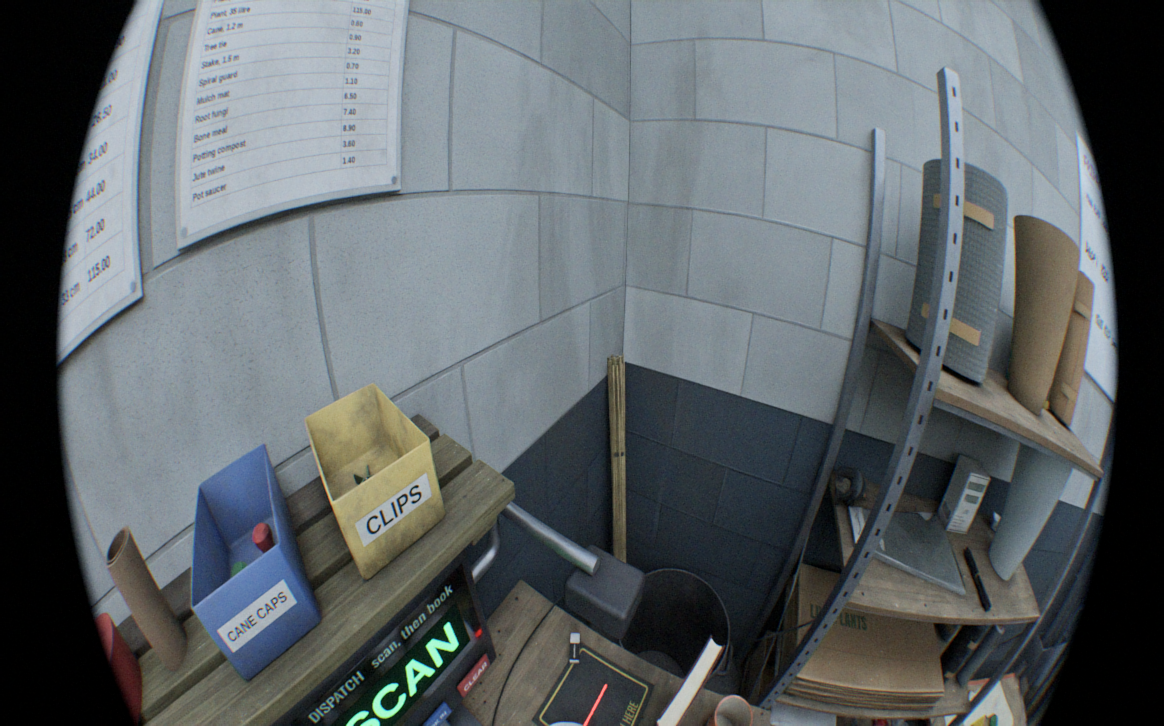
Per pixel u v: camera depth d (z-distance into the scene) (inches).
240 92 4.65
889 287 23.41
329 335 11.75
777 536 37.97
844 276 26.58
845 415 28.41
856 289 26.02
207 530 4.54
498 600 27.39
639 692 20.61
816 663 22.74
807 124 24.56
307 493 10.44
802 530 34.16
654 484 47.71
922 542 17.97
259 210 7.18
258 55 4.75
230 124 4.74
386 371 15.09
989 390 10.20
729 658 33.51
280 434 9.66
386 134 11.93
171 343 4.03
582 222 30.30
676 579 45.08
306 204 9.22
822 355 30.06
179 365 4.50
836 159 23.78
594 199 31.53
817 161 25.16
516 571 29.60
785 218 29.05
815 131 24.28
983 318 9.50
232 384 7.21
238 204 6.17
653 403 44.36
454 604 13.29
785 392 33.66
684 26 28.22
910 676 14.74
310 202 9.37
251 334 7.96
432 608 11.97
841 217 25.21
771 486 37.14
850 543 22.10
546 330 28.13
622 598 13.15
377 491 8.32
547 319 27.98
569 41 22.73
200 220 4.57
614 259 38.00
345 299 12.28
